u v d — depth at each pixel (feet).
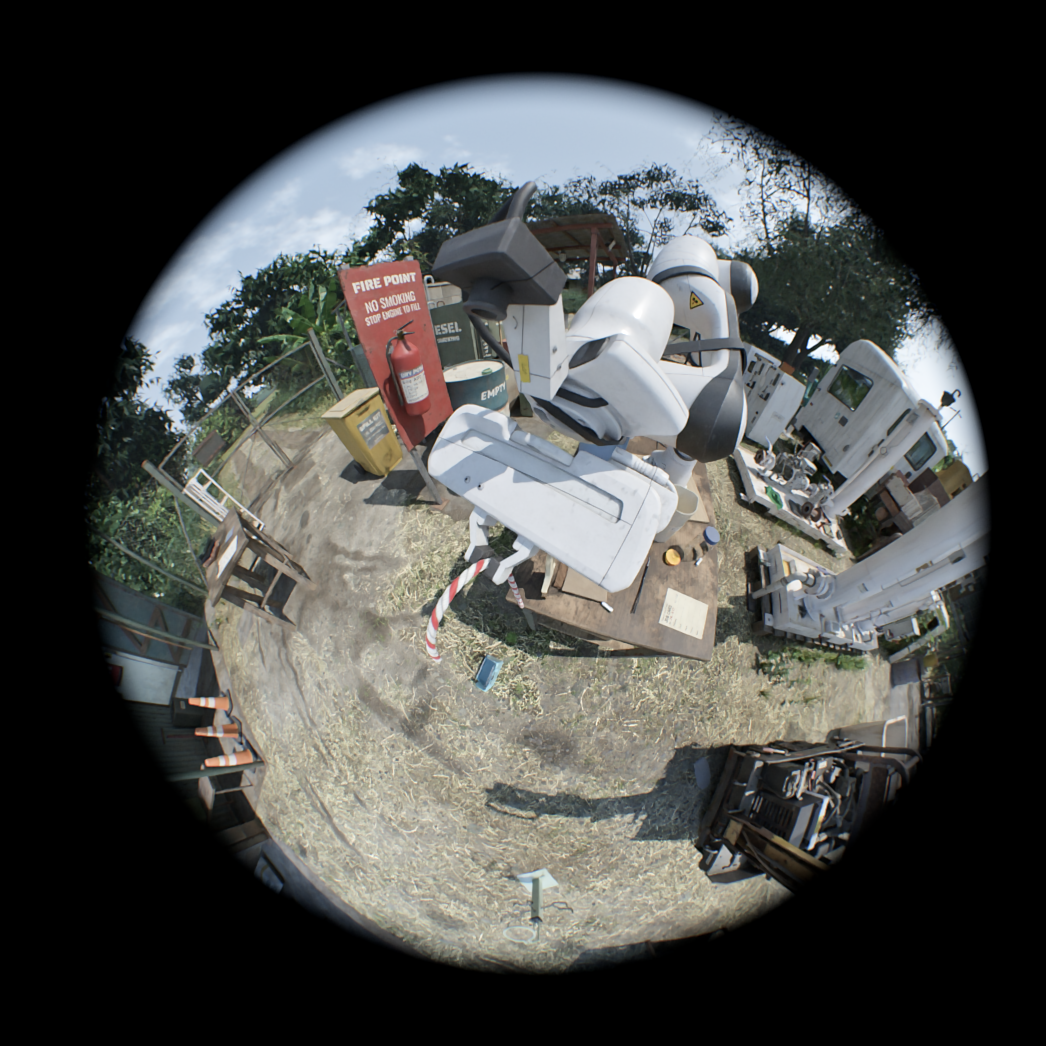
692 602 1.641
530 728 2.967
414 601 4.356
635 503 0.423
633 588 1.762
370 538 5.268
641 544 0.416
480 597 4.453
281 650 3.075
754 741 1.968
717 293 0.380
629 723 2.899
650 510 0.413
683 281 0.432
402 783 1.965
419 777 2.138
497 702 3.266
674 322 0.674
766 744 1.795
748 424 8.122
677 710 2.908
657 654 2.054
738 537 5.087
